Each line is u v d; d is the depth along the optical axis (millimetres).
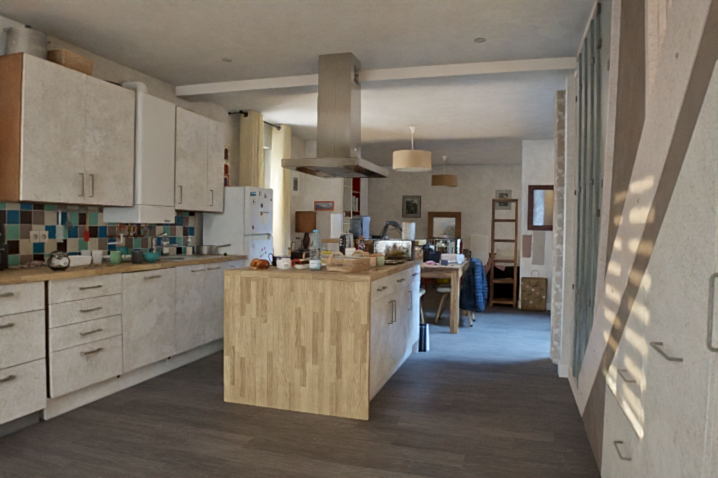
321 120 4048
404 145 8494
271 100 5553
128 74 4374
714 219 1128
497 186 10774
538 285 7496
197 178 4813
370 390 3313
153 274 3876
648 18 1728
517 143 8072
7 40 3142
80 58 3866
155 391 3635
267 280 3362
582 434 2961
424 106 5735
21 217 3419
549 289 7683
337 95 4006
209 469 2478
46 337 3000
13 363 2748
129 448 2680
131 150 3962
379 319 3495
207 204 4982
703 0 1191
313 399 3283
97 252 4091
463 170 10972
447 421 3172
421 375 4177
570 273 4129
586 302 3200
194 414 3211
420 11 3190
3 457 2495
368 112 6085
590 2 2978
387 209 11469
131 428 2951
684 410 1287
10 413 2727
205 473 2435
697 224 1239
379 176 4416
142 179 4050
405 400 3560
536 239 7725
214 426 3025
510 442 2854
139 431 2911
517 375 4194
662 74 1561
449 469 2525
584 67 3457
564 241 4178
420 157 6548
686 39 1326
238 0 3056
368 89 4708
